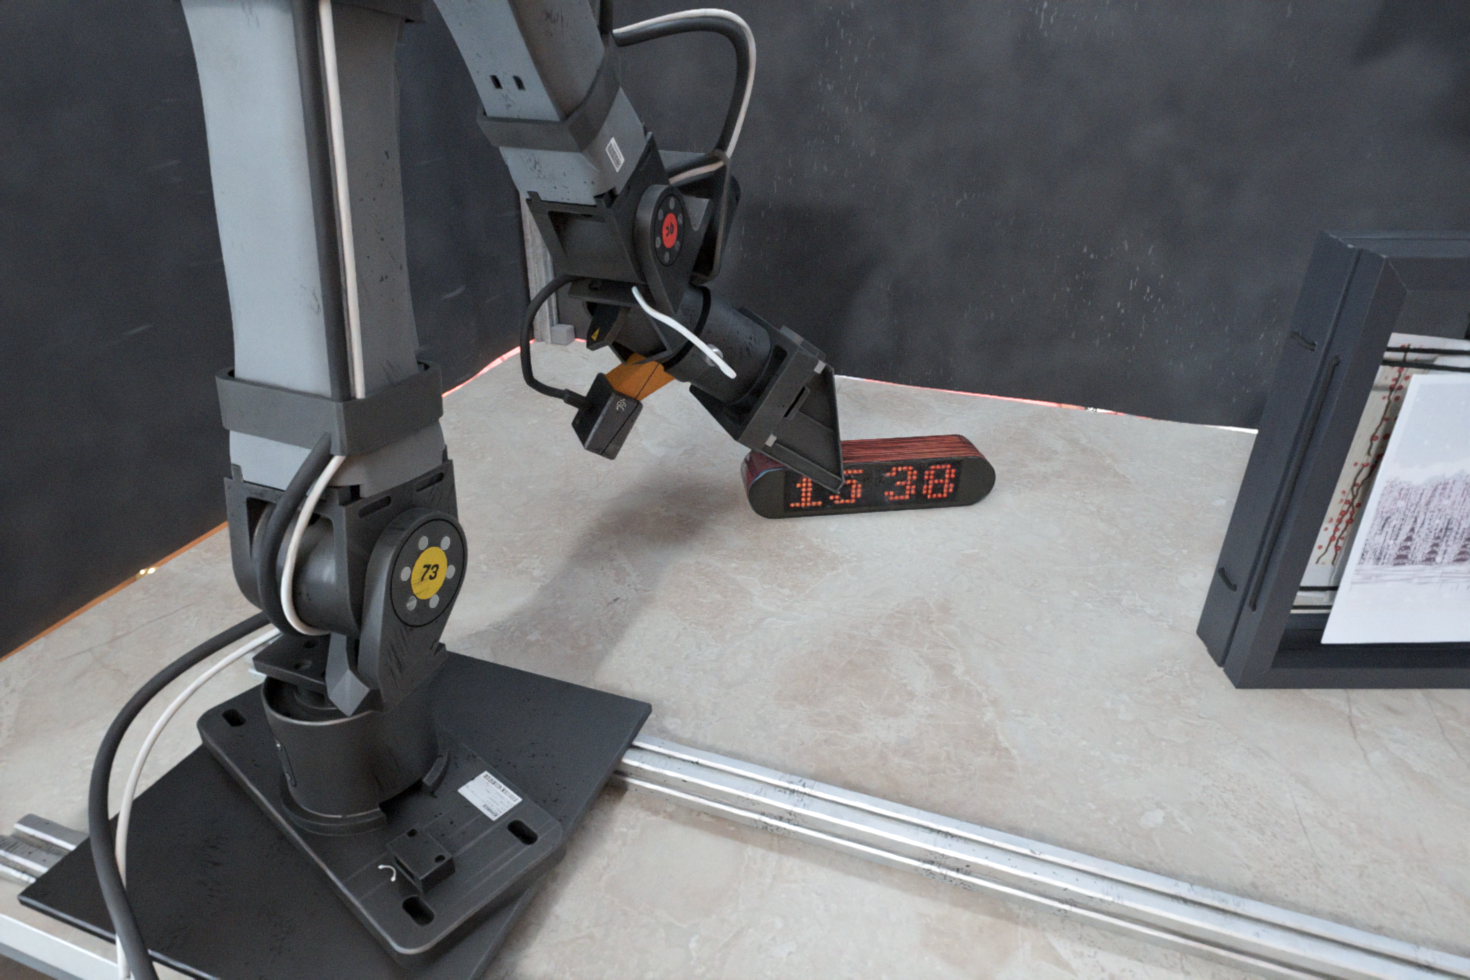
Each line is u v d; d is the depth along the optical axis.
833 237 0.858
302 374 0.313
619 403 0.572
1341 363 0.421
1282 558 0.467
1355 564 0.474
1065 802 0.437
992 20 0.733
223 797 0.402
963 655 0.533
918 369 0.884
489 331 0.929
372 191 0.307
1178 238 0.760
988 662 0.527
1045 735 0.476
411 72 0.754
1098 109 0.740
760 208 0.872
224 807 0.397
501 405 0.846
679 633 0.549
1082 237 0.787
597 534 0.648
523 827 0.380
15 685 0.504
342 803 0.370
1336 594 0.512
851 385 0.895
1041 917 0.382
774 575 0.604
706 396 0.637
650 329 0.552
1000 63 0.746
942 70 0.761
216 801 0.400
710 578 0.600
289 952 0.337
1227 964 0.362
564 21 0.389
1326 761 0.461
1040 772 0.453
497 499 0.691
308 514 0.320
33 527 0.531
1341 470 0.443
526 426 0.806
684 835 0.418
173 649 0.532
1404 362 0.424
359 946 0.340
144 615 0.561
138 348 0.574
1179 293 0.777
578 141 0.419
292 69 0.278
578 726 0.442
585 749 0.429
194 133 0.583
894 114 0.791
